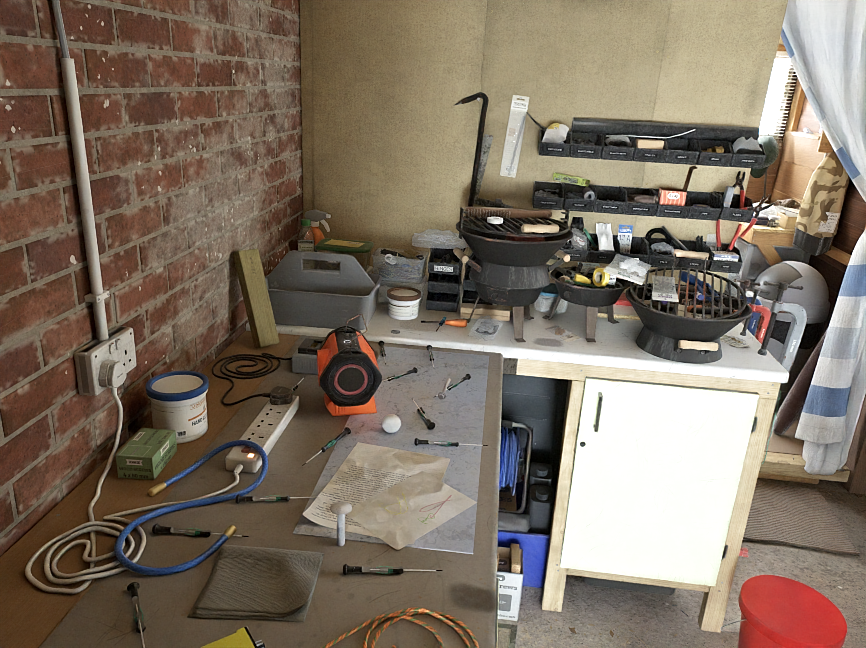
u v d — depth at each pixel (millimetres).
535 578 2454
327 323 2098
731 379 2024
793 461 3236
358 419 1599
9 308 1087
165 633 980
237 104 1906
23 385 1138
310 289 2183
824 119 2719
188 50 1599
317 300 2068
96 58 1254
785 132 4495
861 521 2989
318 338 2072
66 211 1207
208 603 1030
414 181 2524
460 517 1265
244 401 1659
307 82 2447
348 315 2080
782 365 2099
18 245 1098
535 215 2165
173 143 1564
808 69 2688
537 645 2224
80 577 1057
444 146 2471
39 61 1107
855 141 2723
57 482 1247
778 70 4318
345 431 1517
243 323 2096
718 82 2311
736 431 2056
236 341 2016
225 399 1664
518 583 2254
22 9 1065
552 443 2722
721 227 2467
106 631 979
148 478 1329
